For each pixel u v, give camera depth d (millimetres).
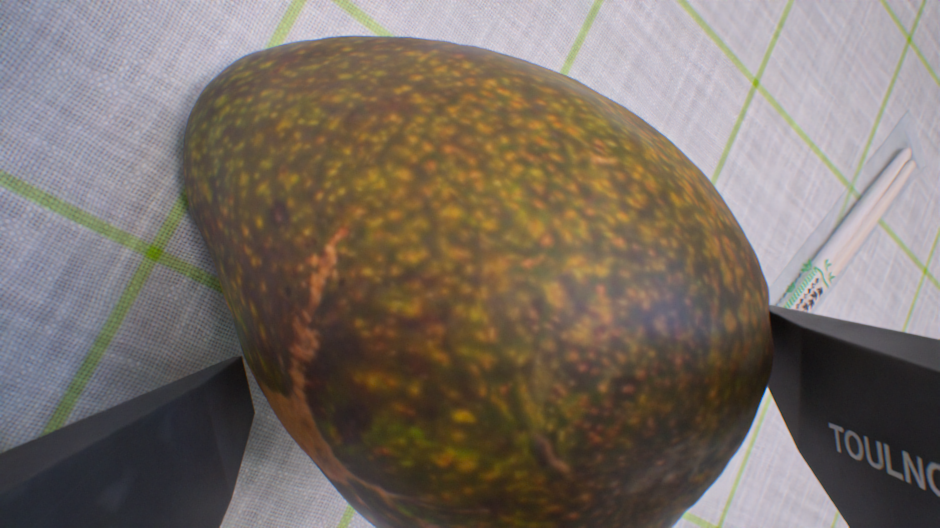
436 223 79
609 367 78
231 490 102
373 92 90
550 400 77
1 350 116
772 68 211
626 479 84
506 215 78
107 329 124
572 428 79
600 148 84
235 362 108
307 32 138
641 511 88
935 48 258
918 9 250
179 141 128
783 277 223
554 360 77
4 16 113
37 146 116
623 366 78
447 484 82
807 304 222
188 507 91
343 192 84
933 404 70
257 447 140
